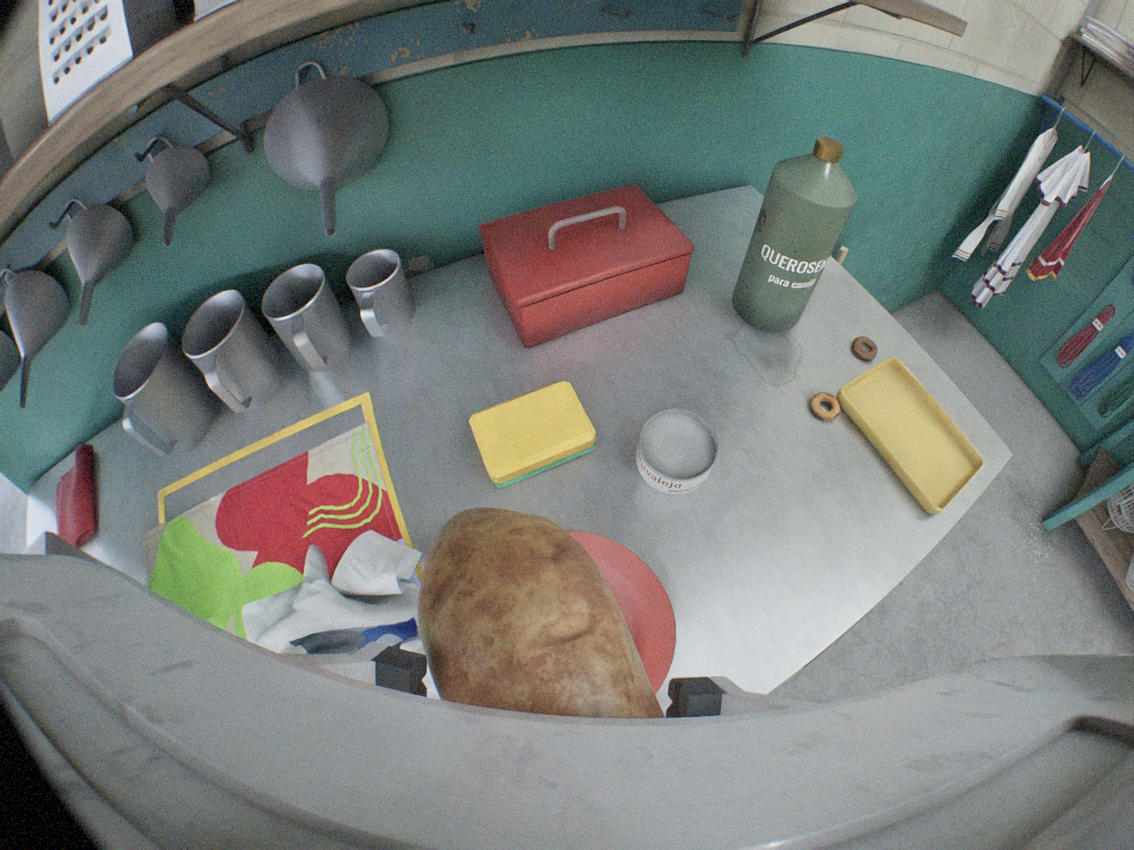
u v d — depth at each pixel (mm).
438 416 452
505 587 92
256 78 251
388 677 73
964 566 1322
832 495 470
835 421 527
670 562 406
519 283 470
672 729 54
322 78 299
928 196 1298
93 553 210
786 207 455
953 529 1404
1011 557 1355
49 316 157
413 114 410
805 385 552
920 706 58
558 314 506
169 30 111
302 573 322
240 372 363
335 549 345
